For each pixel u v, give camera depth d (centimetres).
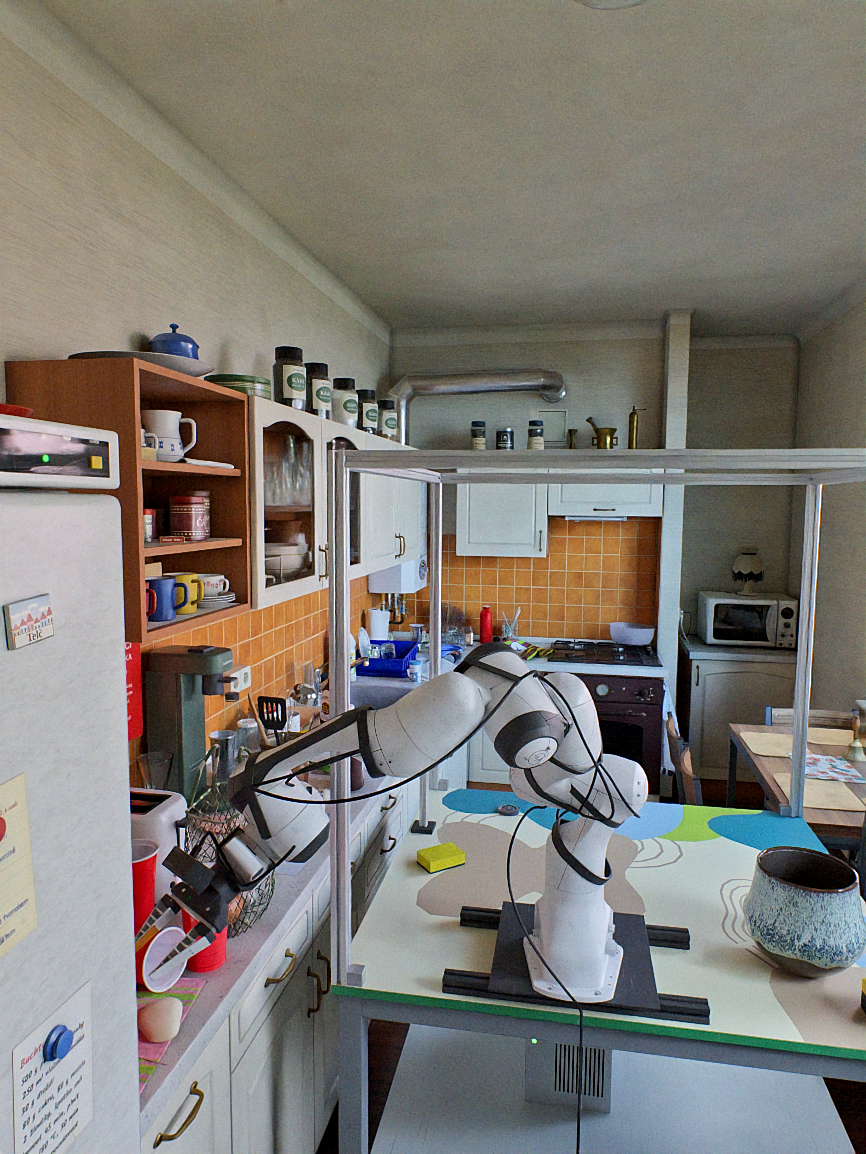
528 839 196.3
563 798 134.8
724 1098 180.8
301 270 301.7
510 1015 131.2
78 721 72.5
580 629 433.5
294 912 151.4
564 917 134.6
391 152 216.8
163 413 183.8
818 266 316.5
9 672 63.6
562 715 114.9
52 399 148.4
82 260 171.7
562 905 136.0
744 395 450.5
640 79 178.4
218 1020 120.0
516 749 107.3
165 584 164.8
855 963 144.3
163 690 194.4
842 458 114.4
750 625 425.2
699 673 415.7
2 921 63.4
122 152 185.3
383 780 218.8
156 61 172.9
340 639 130.2
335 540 129.3
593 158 219.3
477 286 349.9
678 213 260.2
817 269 320.6
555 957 130.3
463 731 108.7
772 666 408.1
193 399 190.3
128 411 145.5
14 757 64.4
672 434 395.6
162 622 164.2
